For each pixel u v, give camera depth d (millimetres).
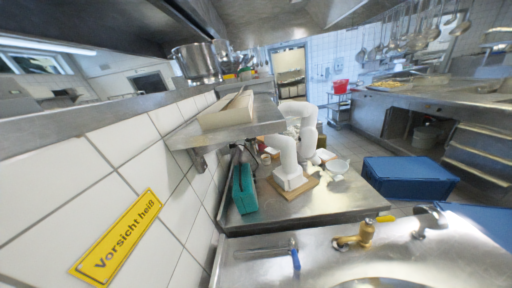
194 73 1072
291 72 7378
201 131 422
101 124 256
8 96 2421
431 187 1315
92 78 4203
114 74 4168
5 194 155
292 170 697
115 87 4337
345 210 580
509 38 3634
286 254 478
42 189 181
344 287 368
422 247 432
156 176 358
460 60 4035
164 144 408
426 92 1639
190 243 432
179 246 386
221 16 2054
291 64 7203
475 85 1557
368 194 627
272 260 470
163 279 321
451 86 1718
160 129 404
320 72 4285
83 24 1543
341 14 1861
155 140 378
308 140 704
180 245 391
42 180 182
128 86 4333
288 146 630
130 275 258
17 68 3139
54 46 2687
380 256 431
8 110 2394
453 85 1739
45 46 2573
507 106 1027
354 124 2843
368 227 416
